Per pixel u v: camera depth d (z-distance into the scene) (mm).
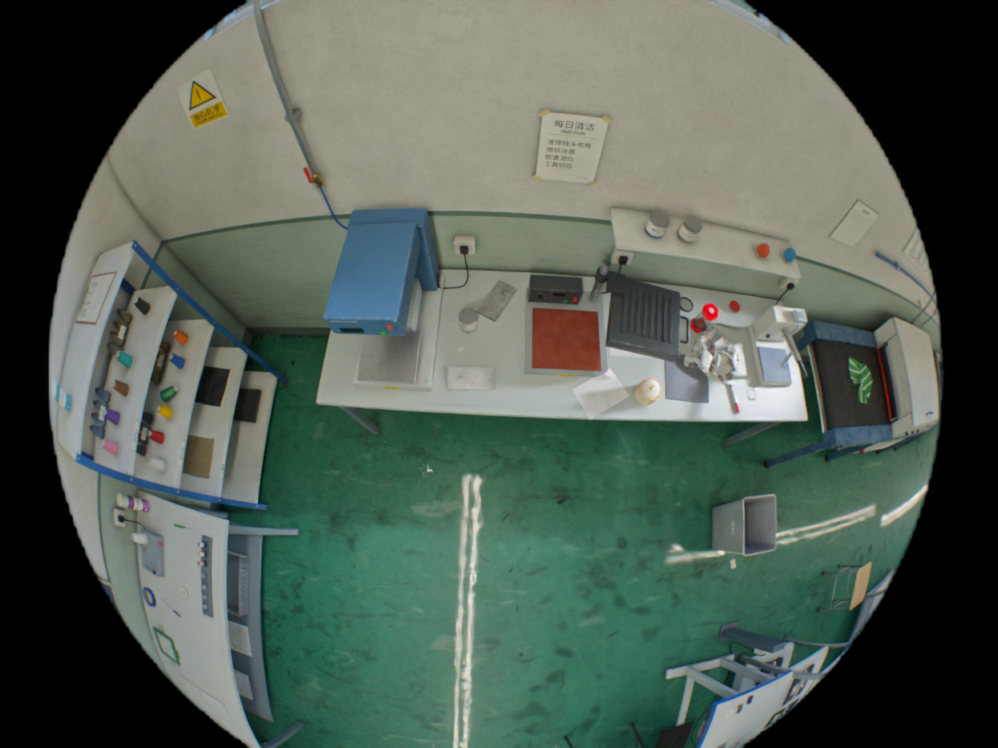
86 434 1029
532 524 2227
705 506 2241
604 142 1149
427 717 1759
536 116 1078
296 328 2556
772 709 1038
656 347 1531
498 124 1117
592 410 1644
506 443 2400
